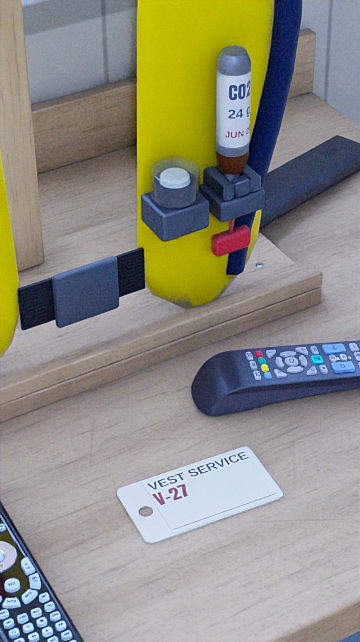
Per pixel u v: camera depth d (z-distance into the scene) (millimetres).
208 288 1140
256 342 1135
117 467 1018
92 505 987
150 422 1057
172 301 1129
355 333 1143
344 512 979
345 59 1502
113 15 1316
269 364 1071
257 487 997
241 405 1059
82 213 1292
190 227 1038
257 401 1060
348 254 1235
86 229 1271
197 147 1050
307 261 1227
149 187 1051
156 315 1136
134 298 1155
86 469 1017
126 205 1303
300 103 1458
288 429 1049
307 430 1048
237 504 984
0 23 1045
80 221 1281
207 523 970
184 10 975
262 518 975
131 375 1102
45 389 1063
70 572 936
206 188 1061
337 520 973
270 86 1051
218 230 1110
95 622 902
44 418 1062
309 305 1169
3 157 1112
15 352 1099
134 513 978
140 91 1001
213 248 1087
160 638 891
